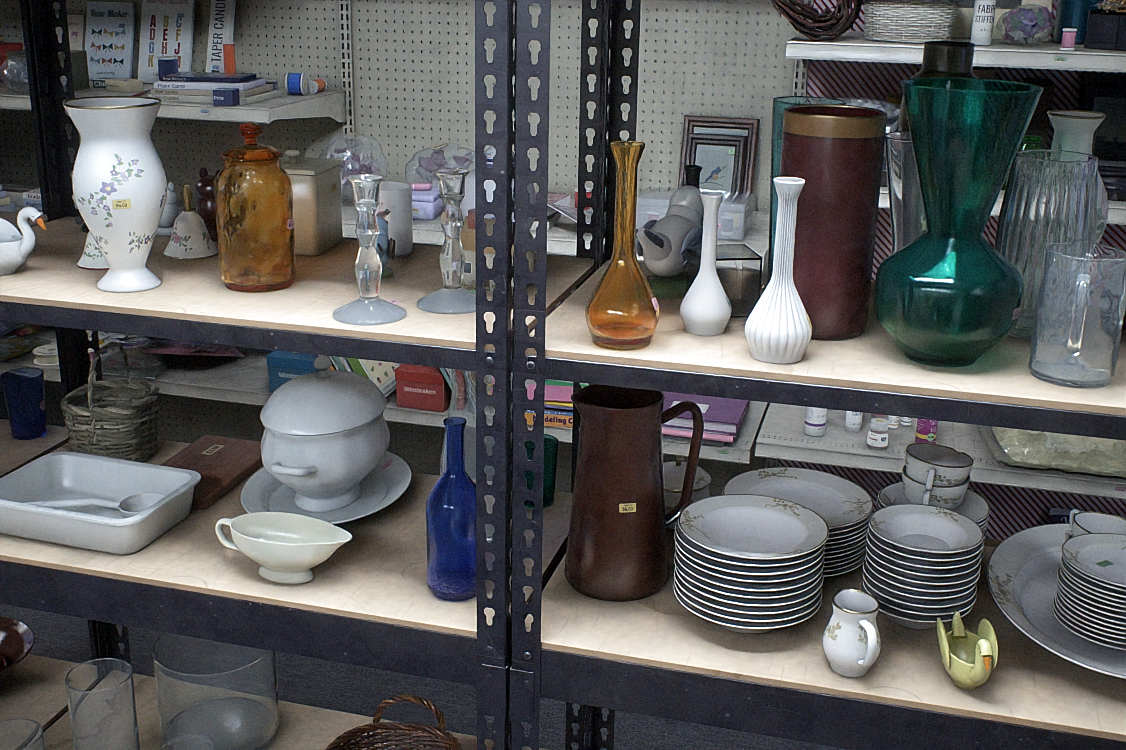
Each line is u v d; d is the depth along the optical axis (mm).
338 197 1938
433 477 2068
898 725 1488
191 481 1886
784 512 1656
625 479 1639
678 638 1599
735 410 3062
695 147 3245
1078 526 1704
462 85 3417
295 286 1713
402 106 3480
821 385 1392
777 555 1528
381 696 3162
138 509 1888
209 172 3699
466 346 1493
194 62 3608
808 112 1539
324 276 1767
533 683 1603
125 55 3606
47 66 2035
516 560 1558
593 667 1576
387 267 1775
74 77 3381
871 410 1384
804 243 1488
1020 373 1412
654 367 1438
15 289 1674
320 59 3503
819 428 2962
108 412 2027
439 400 3147
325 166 1874
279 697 3150
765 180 3275
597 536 1664
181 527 1875
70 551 1795
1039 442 2854
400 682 3224
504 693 1619
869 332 1554
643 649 1572
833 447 2909
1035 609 1665
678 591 1610
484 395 1503
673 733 3035
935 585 1590
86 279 1729
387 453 2082
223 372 3417
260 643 1705
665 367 1434
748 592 1554
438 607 1663
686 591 1587
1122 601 1523
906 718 1482
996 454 2885
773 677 1517
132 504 1886
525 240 1431
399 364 3406
